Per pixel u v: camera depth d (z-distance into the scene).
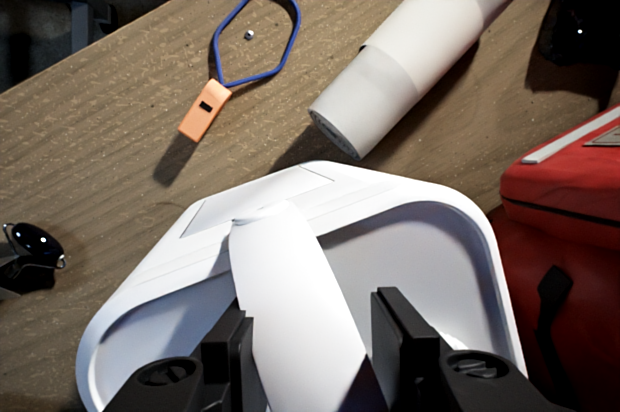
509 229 0.294
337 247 0.121
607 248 0.219
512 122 0.350
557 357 0.248
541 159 0.275
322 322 0.084
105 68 0.288
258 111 0.312
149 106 0.298
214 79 0.302
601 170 0.223
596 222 0.217
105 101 0.292
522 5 0.332
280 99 0.313
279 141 0.319
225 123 0.310
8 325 0.311
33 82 0.282
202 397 0.062
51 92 0.285
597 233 0.221
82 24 0.794
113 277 0.318
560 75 0.350
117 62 0.289
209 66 0.300
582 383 0.239
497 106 0.345
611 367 0.203
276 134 0.318
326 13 0.307
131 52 0.289
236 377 0.070
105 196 0.305
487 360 0.064
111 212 0.308
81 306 0.318
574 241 0.242
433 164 0.345
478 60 0.334
